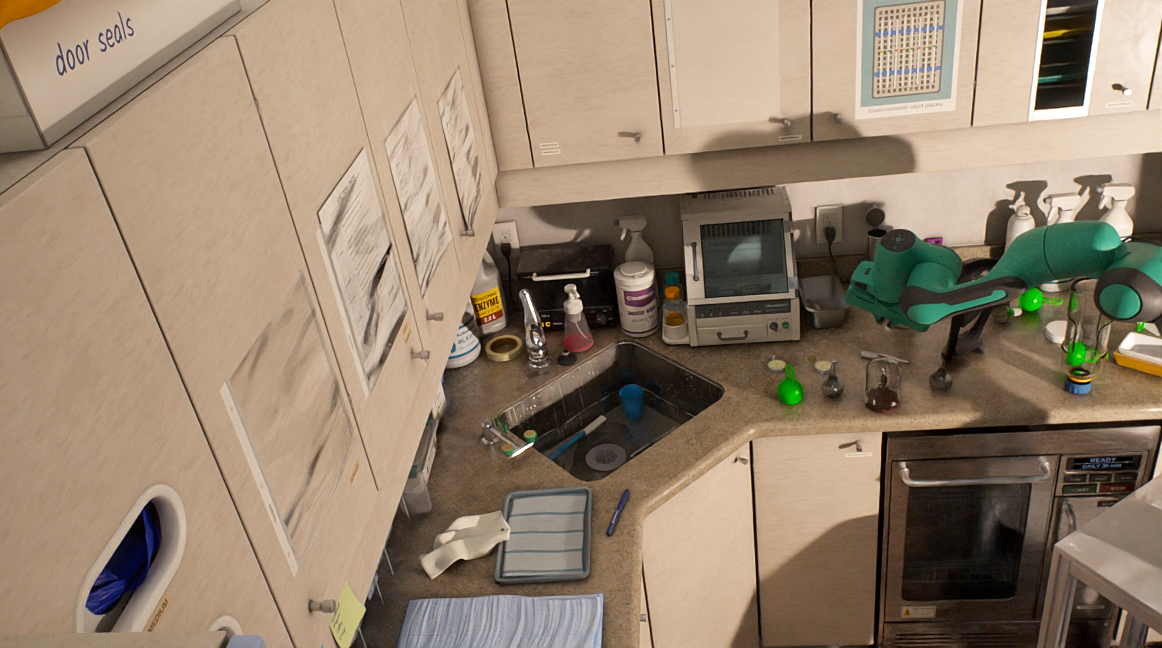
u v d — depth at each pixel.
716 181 2.312
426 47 1.777
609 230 2.766
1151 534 2.012
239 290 1.006
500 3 2.120
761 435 2.289
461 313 1.972
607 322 2.724
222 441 0.951
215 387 0.945
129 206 0.824
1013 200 2.596
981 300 1.940
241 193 1.025
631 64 2.163
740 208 2.529
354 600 1.294
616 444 2.618
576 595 1.886
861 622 2.618
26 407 0.684
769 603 2.615
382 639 1.887
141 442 0.818
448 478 2.275
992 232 2.651
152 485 0.829
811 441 2.310
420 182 1.675
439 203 1.781
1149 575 1.925
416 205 1.642
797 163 2.268
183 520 0.869
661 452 2.246
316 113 1.242
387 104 1.530
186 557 0.873
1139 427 2.184
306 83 1.217
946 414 2.219
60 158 0.752
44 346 0.707
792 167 2.274
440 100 1.846
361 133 1.403
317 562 1.151
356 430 1.304
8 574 0.656
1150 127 2.140
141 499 0.809
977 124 2.156
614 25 2.121
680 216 2.720
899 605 2.558
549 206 2.745
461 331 2.617
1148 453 2.226
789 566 2.535
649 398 2.718
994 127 2.176
